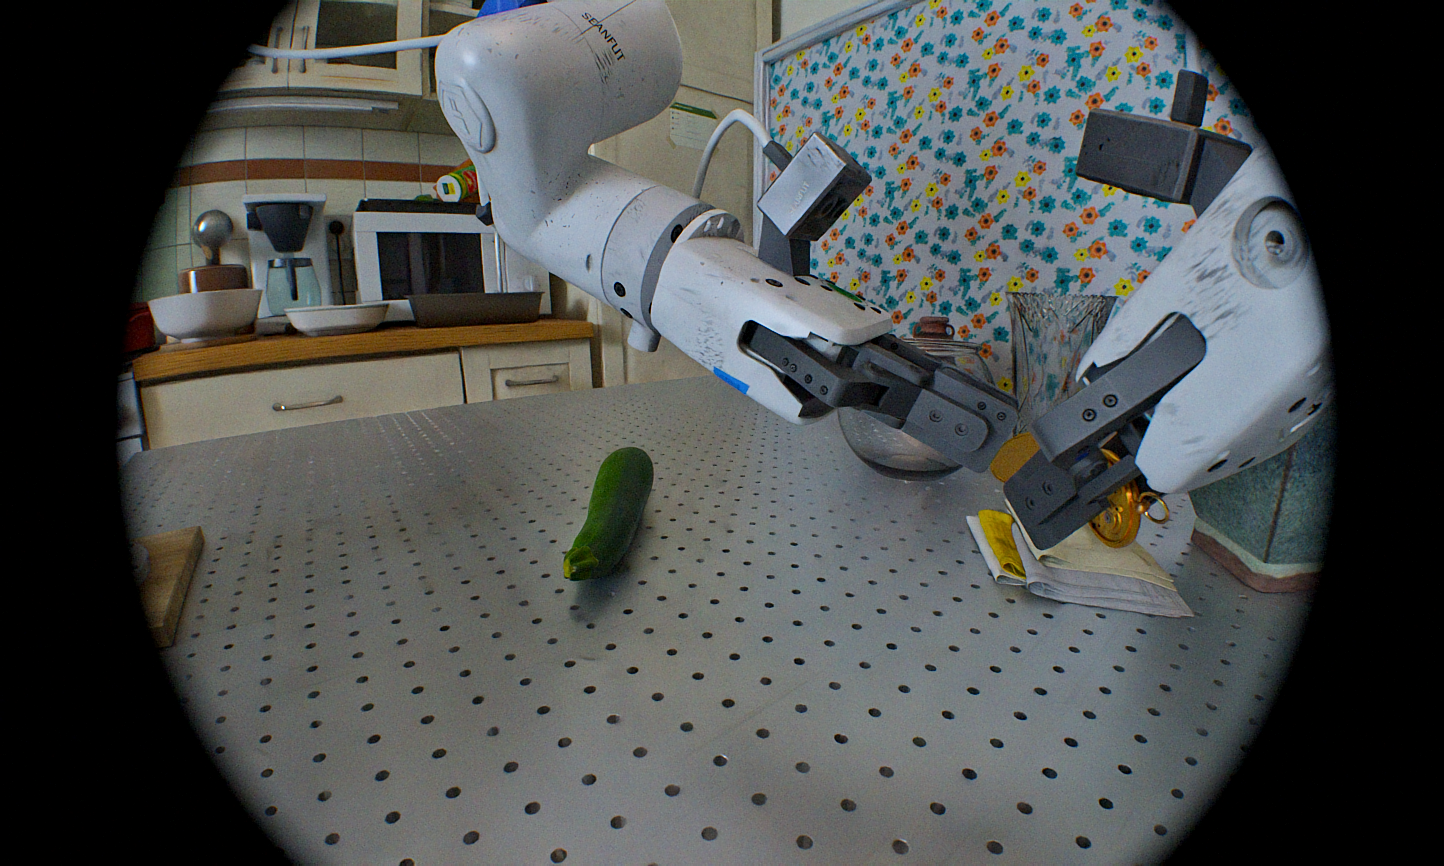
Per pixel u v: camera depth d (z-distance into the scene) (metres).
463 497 0.520
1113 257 0.761
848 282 1.169
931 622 0.318
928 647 0.295
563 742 0.232
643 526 0.456
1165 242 0.700
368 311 0.979
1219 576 0.349
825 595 0.350
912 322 1.061
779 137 1.255
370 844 0.170
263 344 0.857
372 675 0.264
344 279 1.377
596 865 0.173
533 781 0.207
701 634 0.309
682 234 0.256
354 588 0.348
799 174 0.229
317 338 0.914
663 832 0.187
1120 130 0.150
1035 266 0.858
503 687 0.262
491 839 0.180
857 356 0.234
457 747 0.222
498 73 0.216
